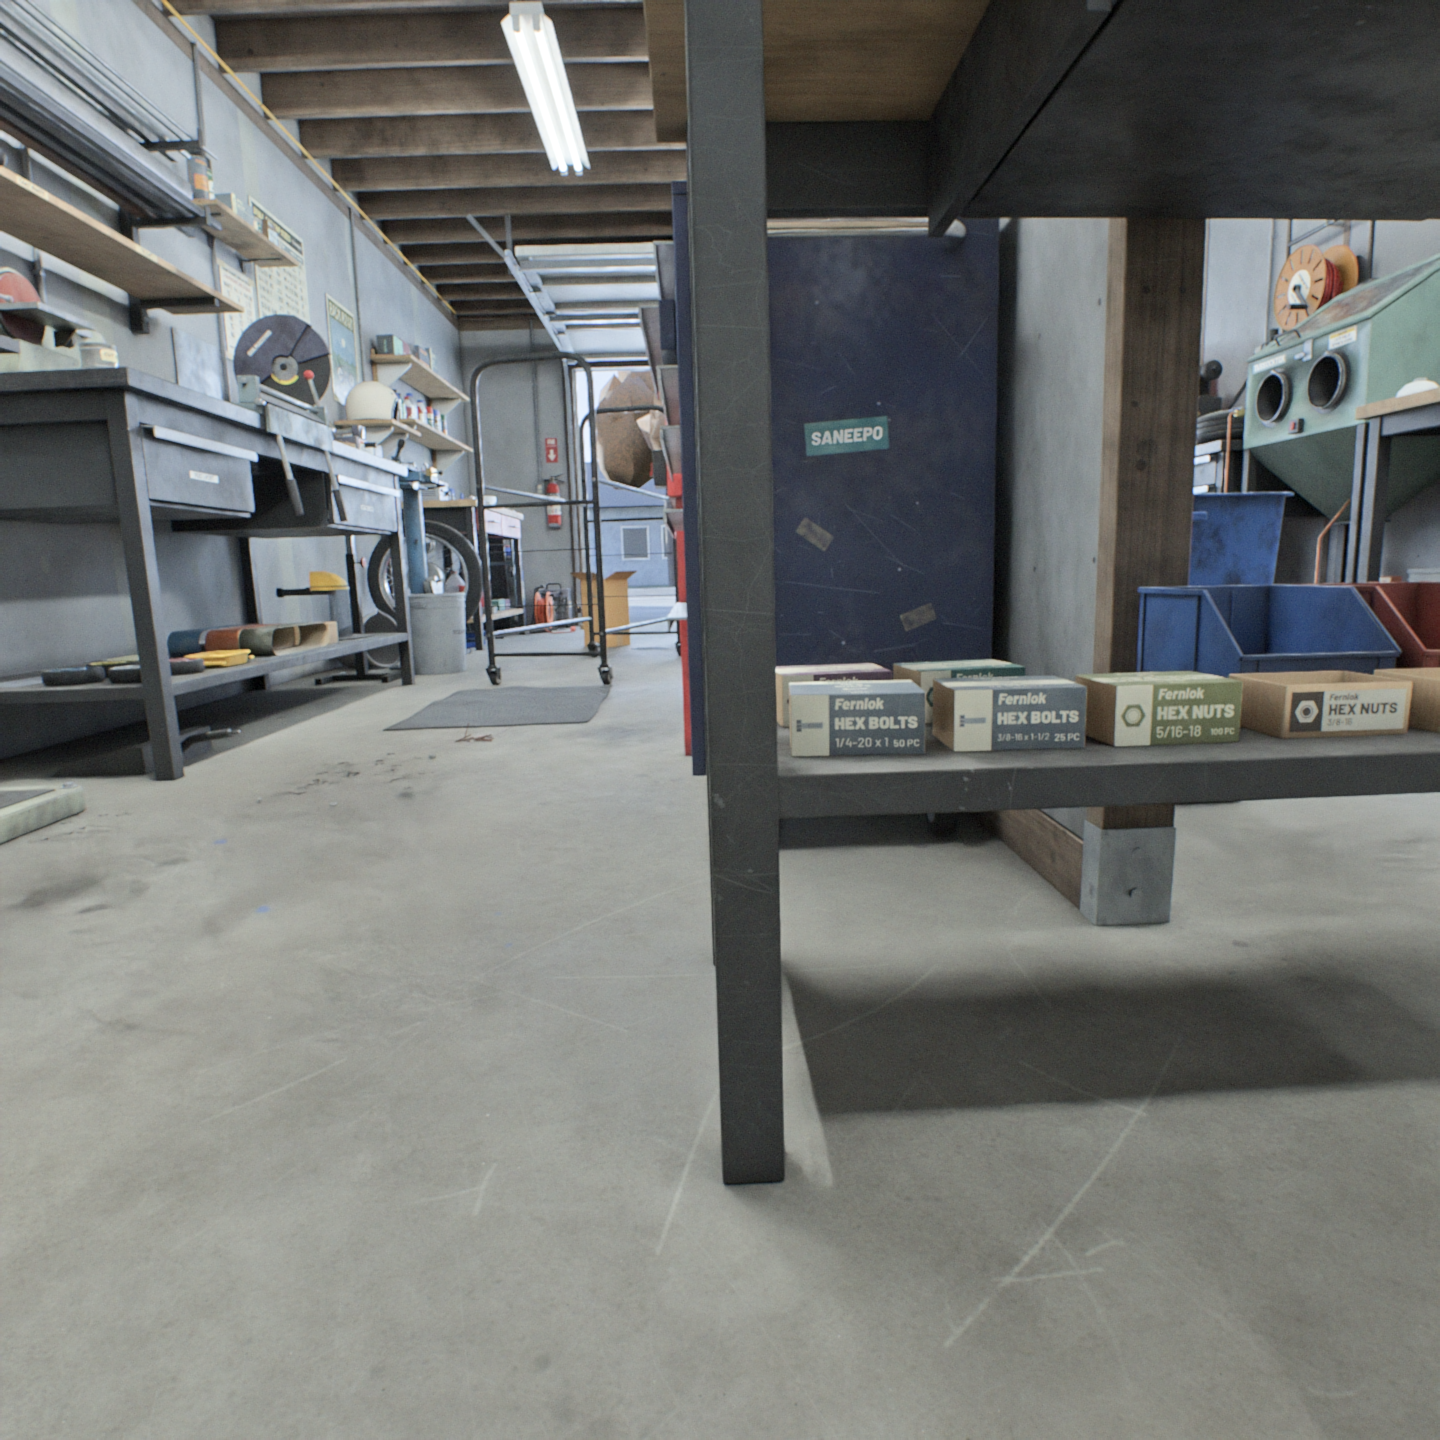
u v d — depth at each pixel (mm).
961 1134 696
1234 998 896
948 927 1100
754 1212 617
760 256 534
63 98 2338
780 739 719
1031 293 1229
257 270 3907
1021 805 603
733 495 559
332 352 4734
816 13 689
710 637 574
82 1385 486
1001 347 1358
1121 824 1069
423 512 5426
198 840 1565
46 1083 795
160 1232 607
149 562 1982
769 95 812
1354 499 2926
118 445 1920
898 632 1359
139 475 1952
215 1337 519
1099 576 1050
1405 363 2831
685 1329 521
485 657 5052
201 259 3458
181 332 3300
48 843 1568
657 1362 499
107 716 2839
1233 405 4237
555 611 7698
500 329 7417
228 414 2285
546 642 6063
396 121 4375
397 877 1343
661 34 712
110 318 2893
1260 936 1041
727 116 520
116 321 2924
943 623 1359
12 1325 527
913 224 1189
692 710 1370
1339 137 714
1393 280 3167
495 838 1531
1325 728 663
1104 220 1003
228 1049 852
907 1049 823
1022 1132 696
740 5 509
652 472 2101
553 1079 790
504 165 4796
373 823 1647
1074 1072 776
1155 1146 672
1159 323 968
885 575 1343
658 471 2066
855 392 1295
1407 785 610
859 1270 562
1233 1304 523
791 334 1278
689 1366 496
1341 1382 467
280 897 1268
